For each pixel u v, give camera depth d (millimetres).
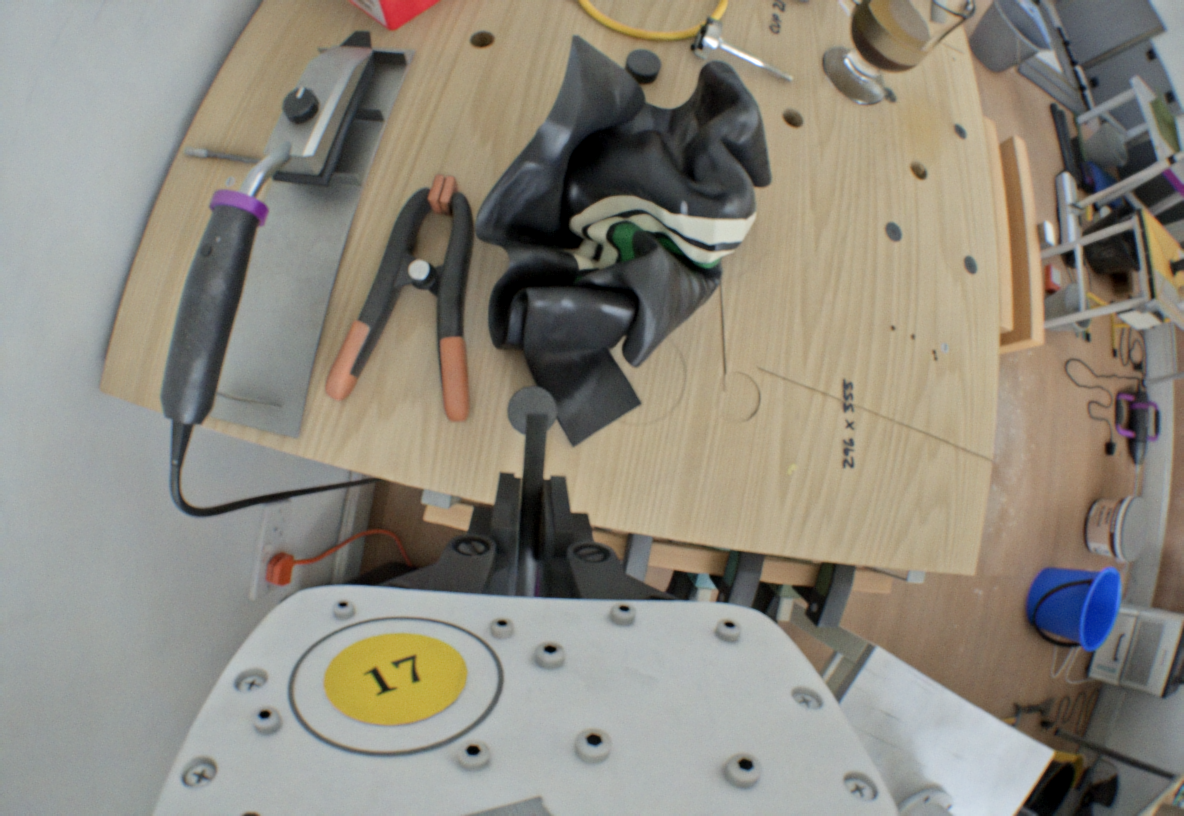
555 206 292
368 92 334
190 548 465
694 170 285
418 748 51
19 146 167
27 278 210
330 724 52
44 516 248
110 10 194
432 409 318
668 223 293
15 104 149
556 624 82
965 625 1238
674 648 78
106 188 266
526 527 157
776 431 340
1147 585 1242
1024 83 1570
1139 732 963
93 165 245
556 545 128
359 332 294
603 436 327
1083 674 1278
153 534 397
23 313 212
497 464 318
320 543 873
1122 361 1444
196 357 219
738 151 292
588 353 328
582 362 327
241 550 584
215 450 501
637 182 278
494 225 287
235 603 574
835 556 335
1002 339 421
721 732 59
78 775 223
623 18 370
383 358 318
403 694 59
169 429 412
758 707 64
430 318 324
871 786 51
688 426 334
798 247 359
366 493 1062
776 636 84
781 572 415
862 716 401
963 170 393
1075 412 1379
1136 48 1274
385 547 1106
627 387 329
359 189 324
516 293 312
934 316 367
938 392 360
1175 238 1305
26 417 227
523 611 86
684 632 83
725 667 73
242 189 240
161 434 400
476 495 314
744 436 337
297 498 749
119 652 332
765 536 331
